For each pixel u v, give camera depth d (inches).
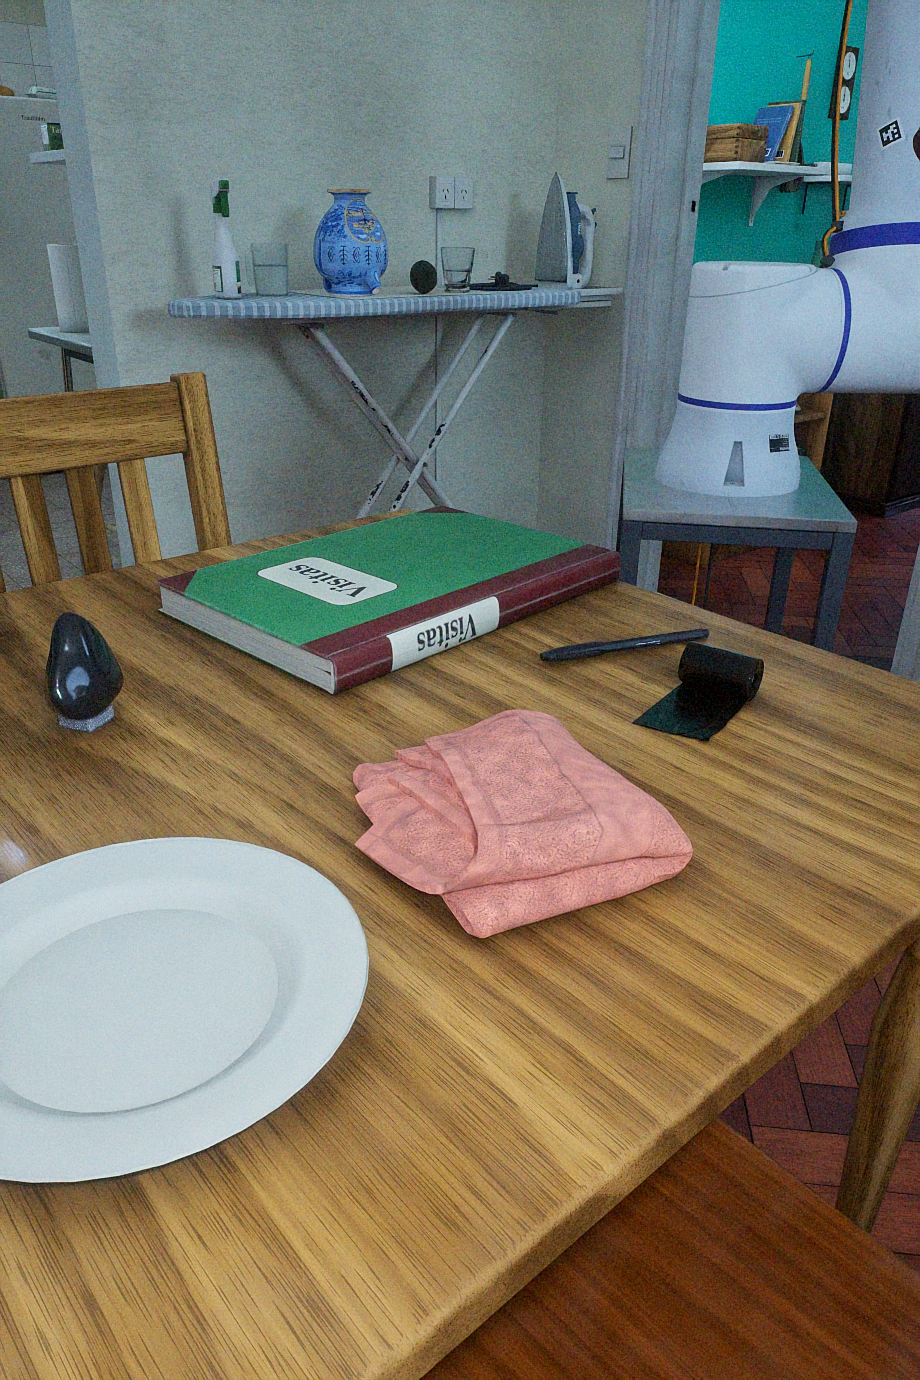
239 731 24.34
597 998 16.11
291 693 26.32
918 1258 42.65
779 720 25.23
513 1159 13.32
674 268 102.15
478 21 95.74
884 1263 23.74
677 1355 21.76
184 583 30.90
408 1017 15.67
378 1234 12.31
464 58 96.16
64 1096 13.94
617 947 17.25
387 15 89.86
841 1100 50.31
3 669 27.49
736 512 48.66
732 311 48.62
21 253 154.91
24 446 38.09
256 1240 12.22
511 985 16.36
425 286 86.42
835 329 48.83
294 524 102.33
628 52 96.31
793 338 48.88
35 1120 13.10
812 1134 48.41
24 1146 12.67
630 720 25.13
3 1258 11.97
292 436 98.64
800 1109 49.77
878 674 27.90
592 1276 23.36
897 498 153.71
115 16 76.36
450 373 100.01
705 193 123.25
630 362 105.48
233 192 86.66
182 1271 11.85
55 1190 12.81
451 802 19.79
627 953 17.11
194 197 84.74
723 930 17.70
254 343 92.73
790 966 16.86
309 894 17.45
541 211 108.34
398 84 92.82
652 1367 21.52
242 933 17.16
